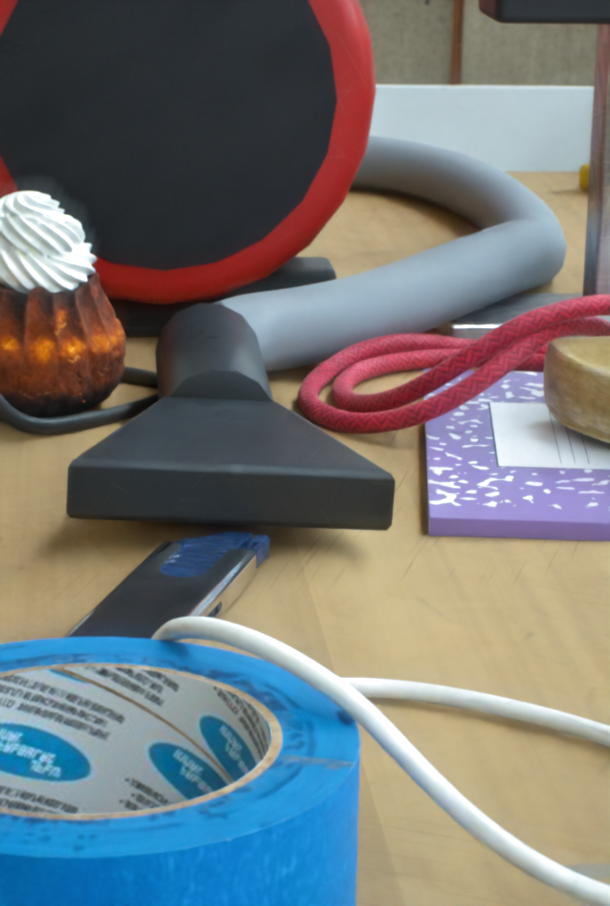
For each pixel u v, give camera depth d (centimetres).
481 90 210.8
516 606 67.1
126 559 70.4
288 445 72.3
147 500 69.9
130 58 91.6
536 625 65.6
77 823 43.8
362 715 48.5
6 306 82.9
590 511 73.8
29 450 81.5
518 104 211.4
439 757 56.6
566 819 53.4
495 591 68.3
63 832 43.5
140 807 52.4
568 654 63.5
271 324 89.3
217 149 93.0
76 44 91.3
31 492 76.8
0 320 82.8
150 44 91.5
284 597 67.4
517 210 111.8
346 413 83.9
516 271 98.1
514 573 69.8
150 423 73.7
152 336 98.0
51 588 67.8
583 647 64.0
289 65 92.4
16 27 91.0
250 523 70.5
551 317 82.2
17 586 67.9
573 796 54.6
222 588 65.2
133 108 92.2
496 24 339.1
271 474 70.0
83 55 91.5
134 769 52.1
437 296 94.0
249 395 77.5
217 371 77.2
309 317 90.4
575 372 80.9
